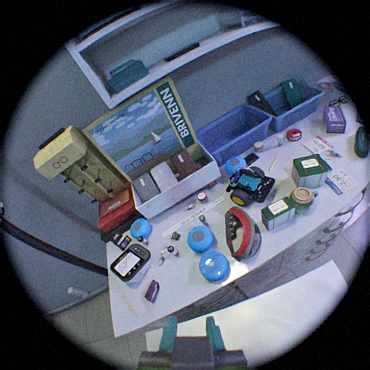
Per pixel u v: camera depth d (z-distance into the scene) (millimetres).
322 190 498
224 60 646
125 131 563
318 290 349
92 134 528
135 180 692
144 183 683
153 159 671
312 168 471
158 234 651
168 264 560
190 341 124
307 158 497
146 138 606
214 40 439
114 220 679
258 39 624
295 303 355
